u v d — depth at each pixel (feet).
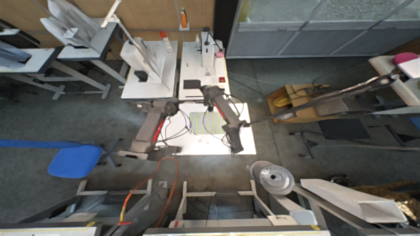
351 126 4.953
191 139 2.286
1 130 4.991
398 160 4.389
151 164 4.379
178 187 4.057
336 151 4.542
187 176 4.201
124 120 5.158
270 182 3.676
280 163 4.368
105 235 2.202
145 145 0.793
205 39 2.572
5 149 4.647
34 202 3.896
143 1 3.943
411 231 1.787
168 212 3.762
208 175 4.210
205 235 1.741
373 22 4.726
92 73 6.369
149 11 4.256
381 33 5.288
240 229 1.812
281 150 4.570
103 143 4.727
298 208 2.927
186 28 2.898
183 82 2.990
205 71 3.159
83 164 3.034
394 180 4.110
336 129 4.900
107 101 5.589
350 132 4.841
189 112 2.532
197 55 3.433
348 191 2.520
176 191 4.006
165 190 4.021
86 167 2.993
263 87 5.893
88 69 6.020
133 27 4.850
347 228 3.570
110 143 4.726
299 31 5.065
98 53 3.480
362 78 6.108
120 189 3.821
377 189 3.290
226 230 1.798
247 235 1.738
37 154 4.558
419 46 6.219
